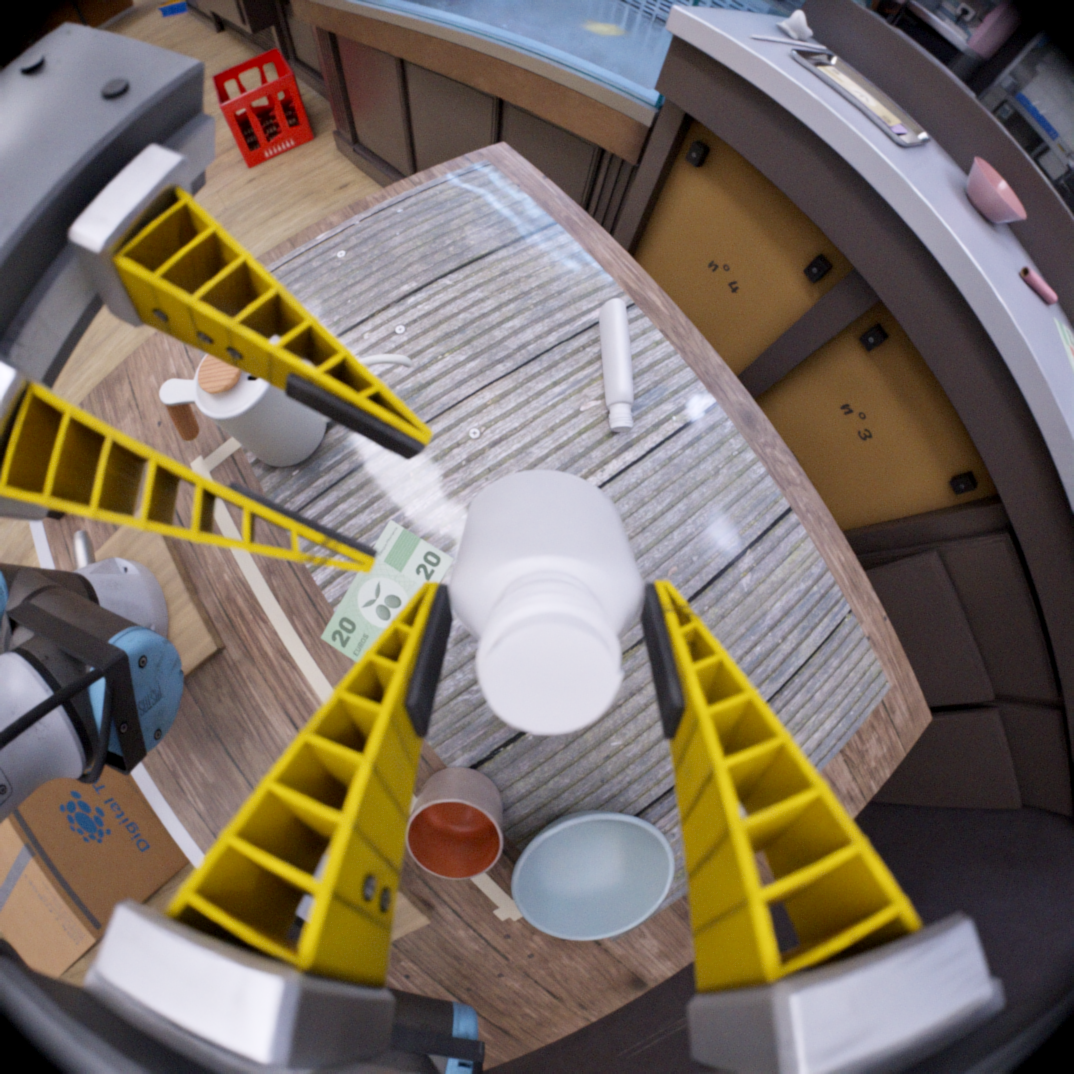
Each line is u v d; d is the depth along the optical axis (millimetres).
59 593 212
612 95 524
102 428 53
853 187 353
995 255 290
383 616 409
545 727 73
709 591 446
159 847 782
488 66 576
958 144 301
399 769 65
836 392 657
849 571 470
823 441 753
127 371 411
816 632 453
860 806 431
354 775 59
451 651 412
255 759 374
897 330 484
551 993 363
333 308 447
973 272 285
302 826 56
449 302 461
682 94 425
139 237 52
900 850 767
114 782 804
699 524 454
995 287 275
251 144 1252
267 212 1214
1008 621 487
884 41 262
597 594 91
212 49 1382
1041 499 351
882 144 288
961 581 557
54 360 62
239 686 384
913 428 555
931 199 282
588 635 67
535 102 611
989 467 410
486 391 450
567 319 473
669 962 381
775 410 818
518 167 506
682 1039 652
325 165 1267
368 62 761
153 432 407
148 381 413
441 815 387
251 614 396
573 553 92
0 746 96
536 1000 359
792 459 481
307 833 57
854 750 440
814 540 470
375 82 823
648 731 419
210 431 415
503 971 364
